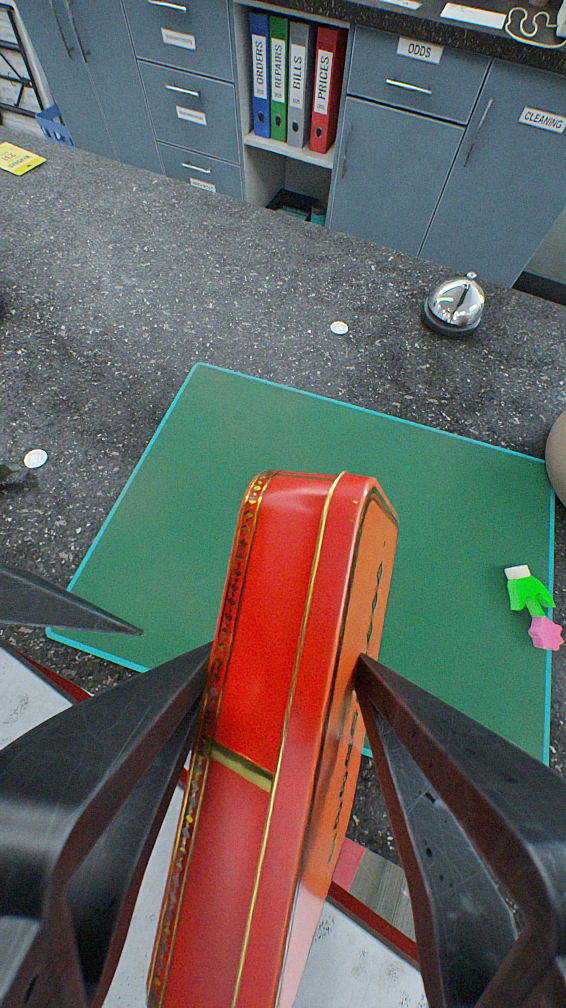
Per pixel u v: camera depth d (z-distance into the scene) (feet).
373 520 0.317
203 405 1.272
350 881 2.701
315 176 5.956
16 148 1.897
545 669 0.973
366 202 4.726
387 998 1.010
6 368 1.315
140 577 1.025
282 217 1.753
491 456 1.238
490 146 3.759
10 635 0.959
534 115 3.433
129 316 1.444
